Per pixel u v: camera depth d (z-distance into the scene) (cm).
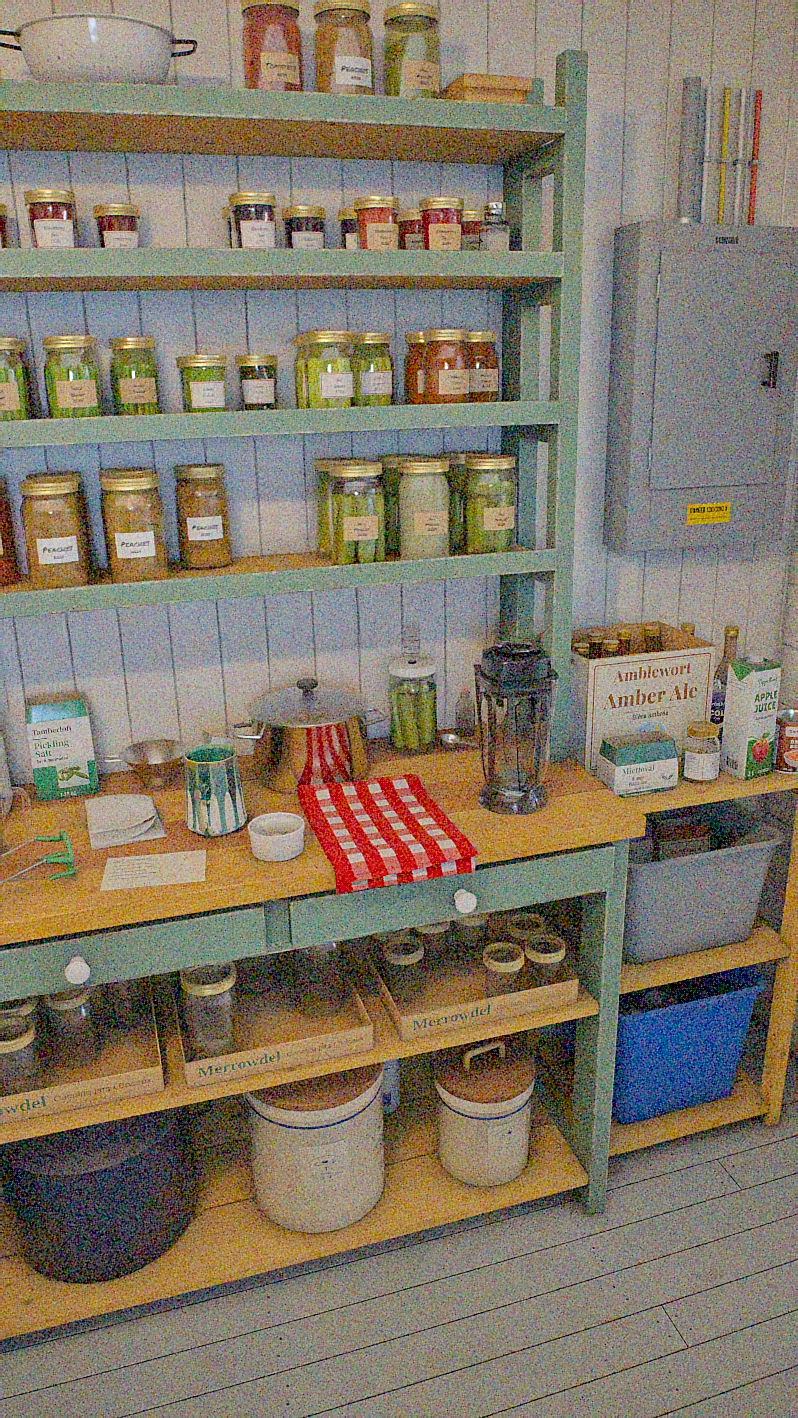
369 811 166.7
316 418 153.7
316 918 152.1
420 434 185.7
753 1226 190.2
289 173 165.3
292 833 150.8
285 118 139.4
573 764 186.1
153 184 159.7
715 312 184.9
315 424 154.0
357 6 145.9
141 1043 169.7
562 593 176.7
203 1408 158.2
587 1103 187.8
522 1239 189.1
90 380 146.6
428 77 151.9
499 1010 173.6
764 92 185.0
